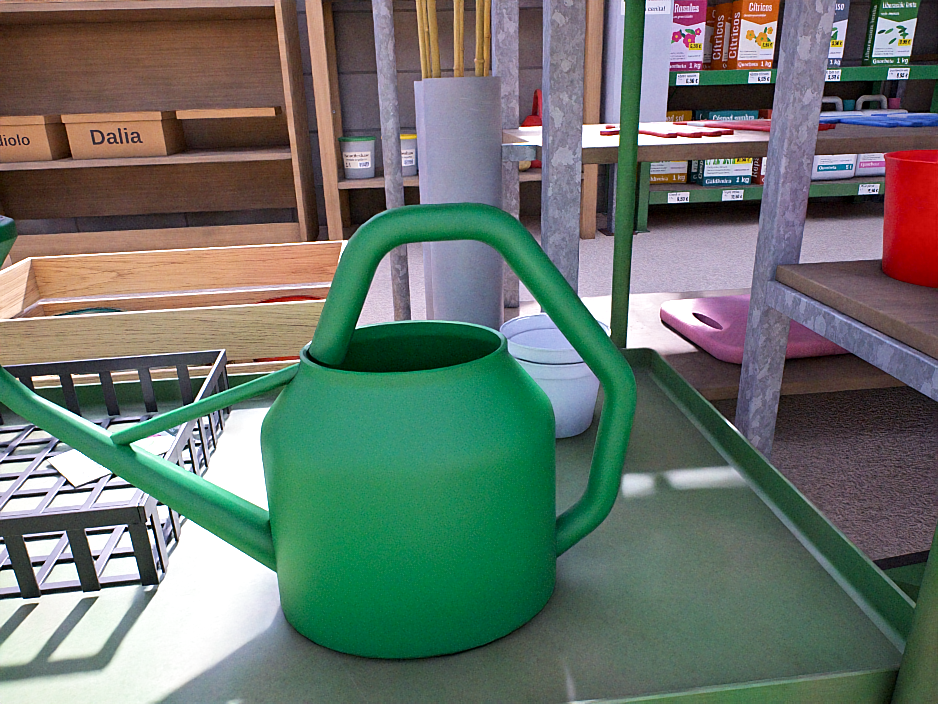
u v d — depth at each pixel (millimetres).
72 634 457
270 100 2374
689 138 884
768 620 452
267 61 2330
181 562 525
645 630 447
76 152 2101
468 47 2523
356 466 380
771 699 372
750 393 813
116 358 742
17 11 1887
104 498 612
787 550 518
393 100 962
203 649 442
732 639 437
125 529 566
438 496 387
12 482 642
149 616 471
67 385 745
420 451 380
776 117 720
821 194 2434
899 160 643
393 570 401
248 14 2143
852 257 1997
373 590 406
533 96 2465
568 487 608
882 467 922
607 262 2020
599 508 472
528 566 434
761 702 372
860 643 431
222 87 2343
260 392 423
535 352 651
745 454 618
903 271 671
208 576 509
